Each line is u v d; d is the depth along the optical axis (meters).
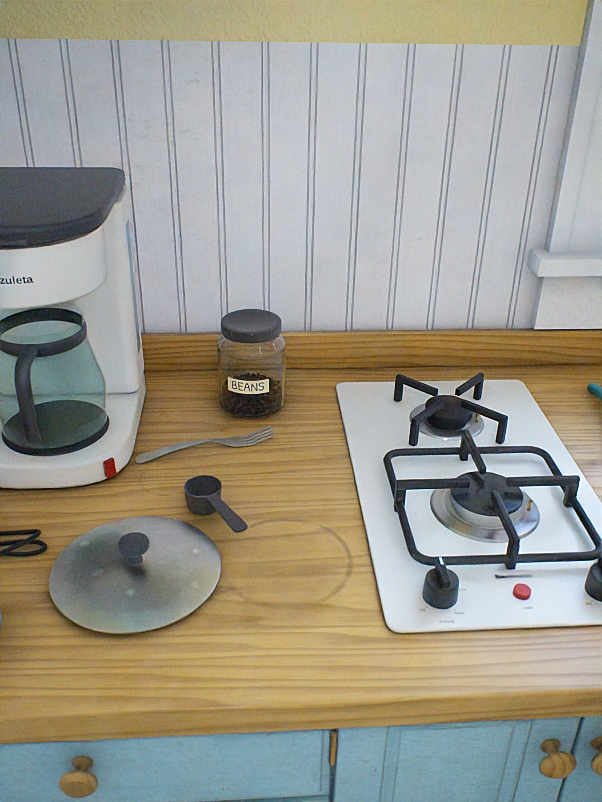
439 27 1.019
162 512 0.918
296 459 1.018
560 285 1.193
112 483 0.965
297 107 1.056
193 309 1.191
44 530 0.886
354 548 0.869
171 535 0.858
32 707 0.680
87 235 0.840
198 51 1.013
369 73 1.041
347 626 0.768
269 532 0.890
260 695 0.696
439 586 0.774
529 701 0.709
